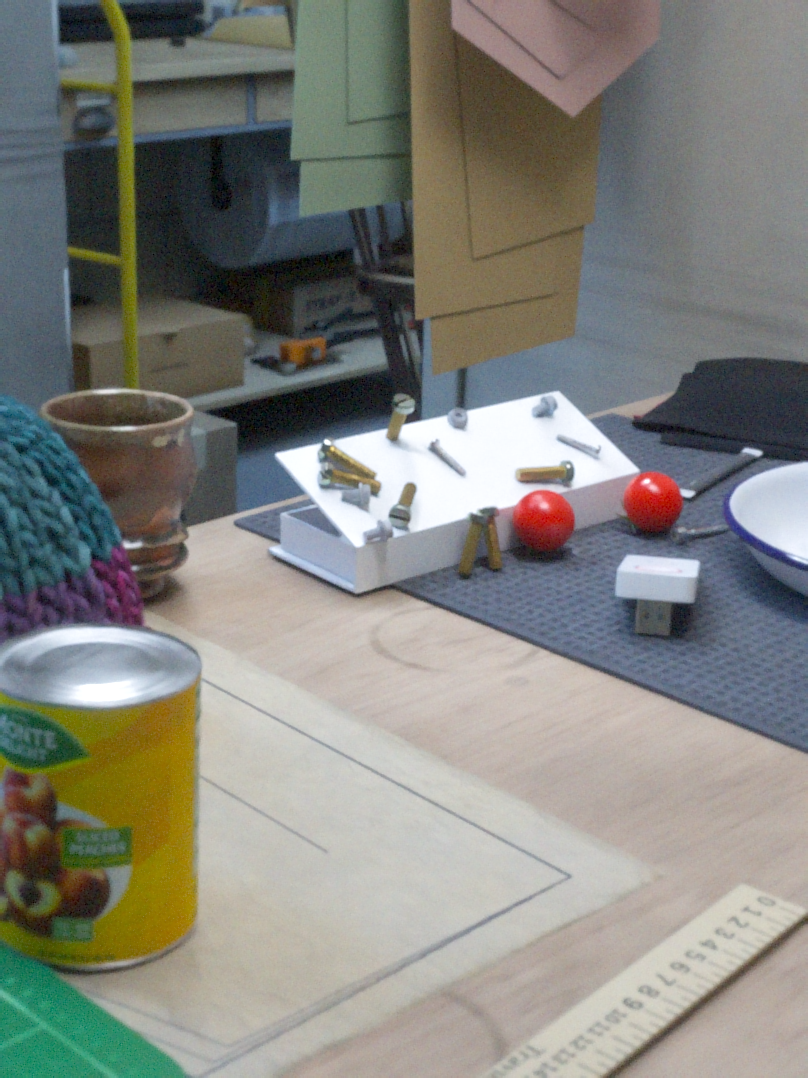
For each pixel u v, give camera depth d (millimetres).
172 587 993
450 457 1050
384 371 4932
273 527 1078
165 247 4624
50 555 774
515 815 759
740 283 1719
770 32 1634
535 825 752
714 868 722
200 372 4026
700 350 1770
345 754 809
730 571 1024
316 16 1489
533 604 972
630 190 1788
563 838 742
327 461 1021
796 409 1264
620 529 1086
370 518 994
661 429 1286
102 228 4474
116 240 4512
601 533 1079
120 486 924
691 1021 625
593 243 1836
